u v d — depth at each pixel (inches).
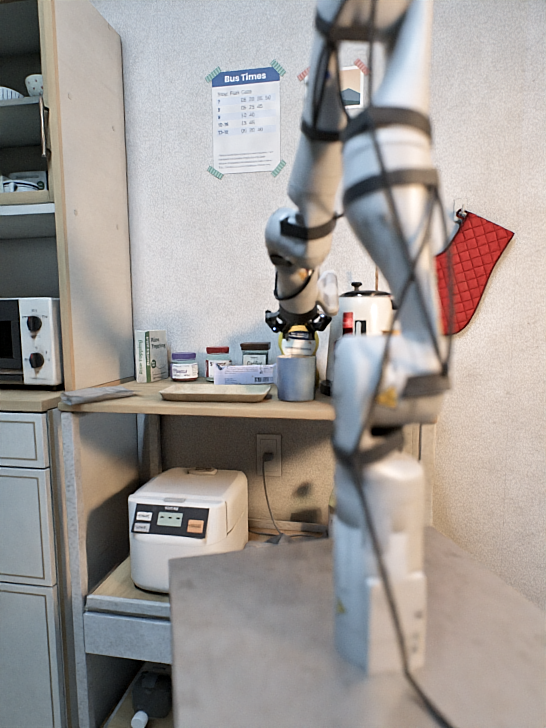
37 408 38.81
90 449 45.77
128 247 52.53
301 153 24.50
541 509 48.22
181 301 52.82
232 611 22.32
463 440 48.88
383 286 48.64
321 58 19.05
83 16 43.66
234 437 53.45
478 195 46.05
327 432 51.42
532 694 17.34
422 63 18.81
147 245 52.82
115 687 51.09
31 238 54.57
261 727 16.03
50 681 41.60
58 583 41.28
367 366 17.35
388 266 18.80
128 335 52.81
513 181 45.35
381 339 18.21
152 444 53.82
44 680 41.73
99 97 46.45
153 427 53.56
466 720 16.25
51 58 39.67
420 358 17.51
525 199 45.34
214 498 40.39
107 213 48.18
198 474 46.16
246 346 46.96
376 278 45.70
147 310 53.68
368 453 17.46
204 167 50.68
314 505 52.61
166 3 49.50
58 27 40.18
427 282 17.96
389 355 17.54
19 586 41.10
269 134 48.99
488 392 47.90
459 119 45.62
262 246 50.47
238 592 23.84
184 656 19.39
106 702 49.32
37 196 42.41
